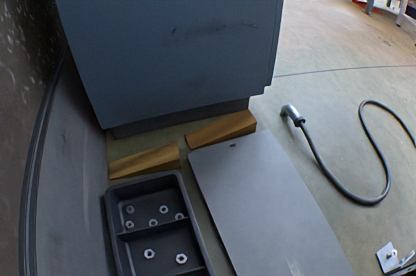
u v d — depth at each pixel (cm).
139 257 37.3
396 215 37.9
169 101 47.8
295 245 36.1
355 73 70.4
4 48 23.6
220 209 41.3
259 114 57.8
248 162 47.2
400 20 115.6
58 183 30.1
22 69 29.6
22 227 21.7
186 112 54.1
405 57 85.1
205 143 51.5
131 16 32.5
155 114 49.4
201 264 36.2
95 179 42.0
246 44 42.0
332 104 59.8
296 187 43.1
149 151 49.1
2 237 17.8
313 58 75.0
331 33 91.0
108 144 53.6
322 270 32.5
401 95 63.7
